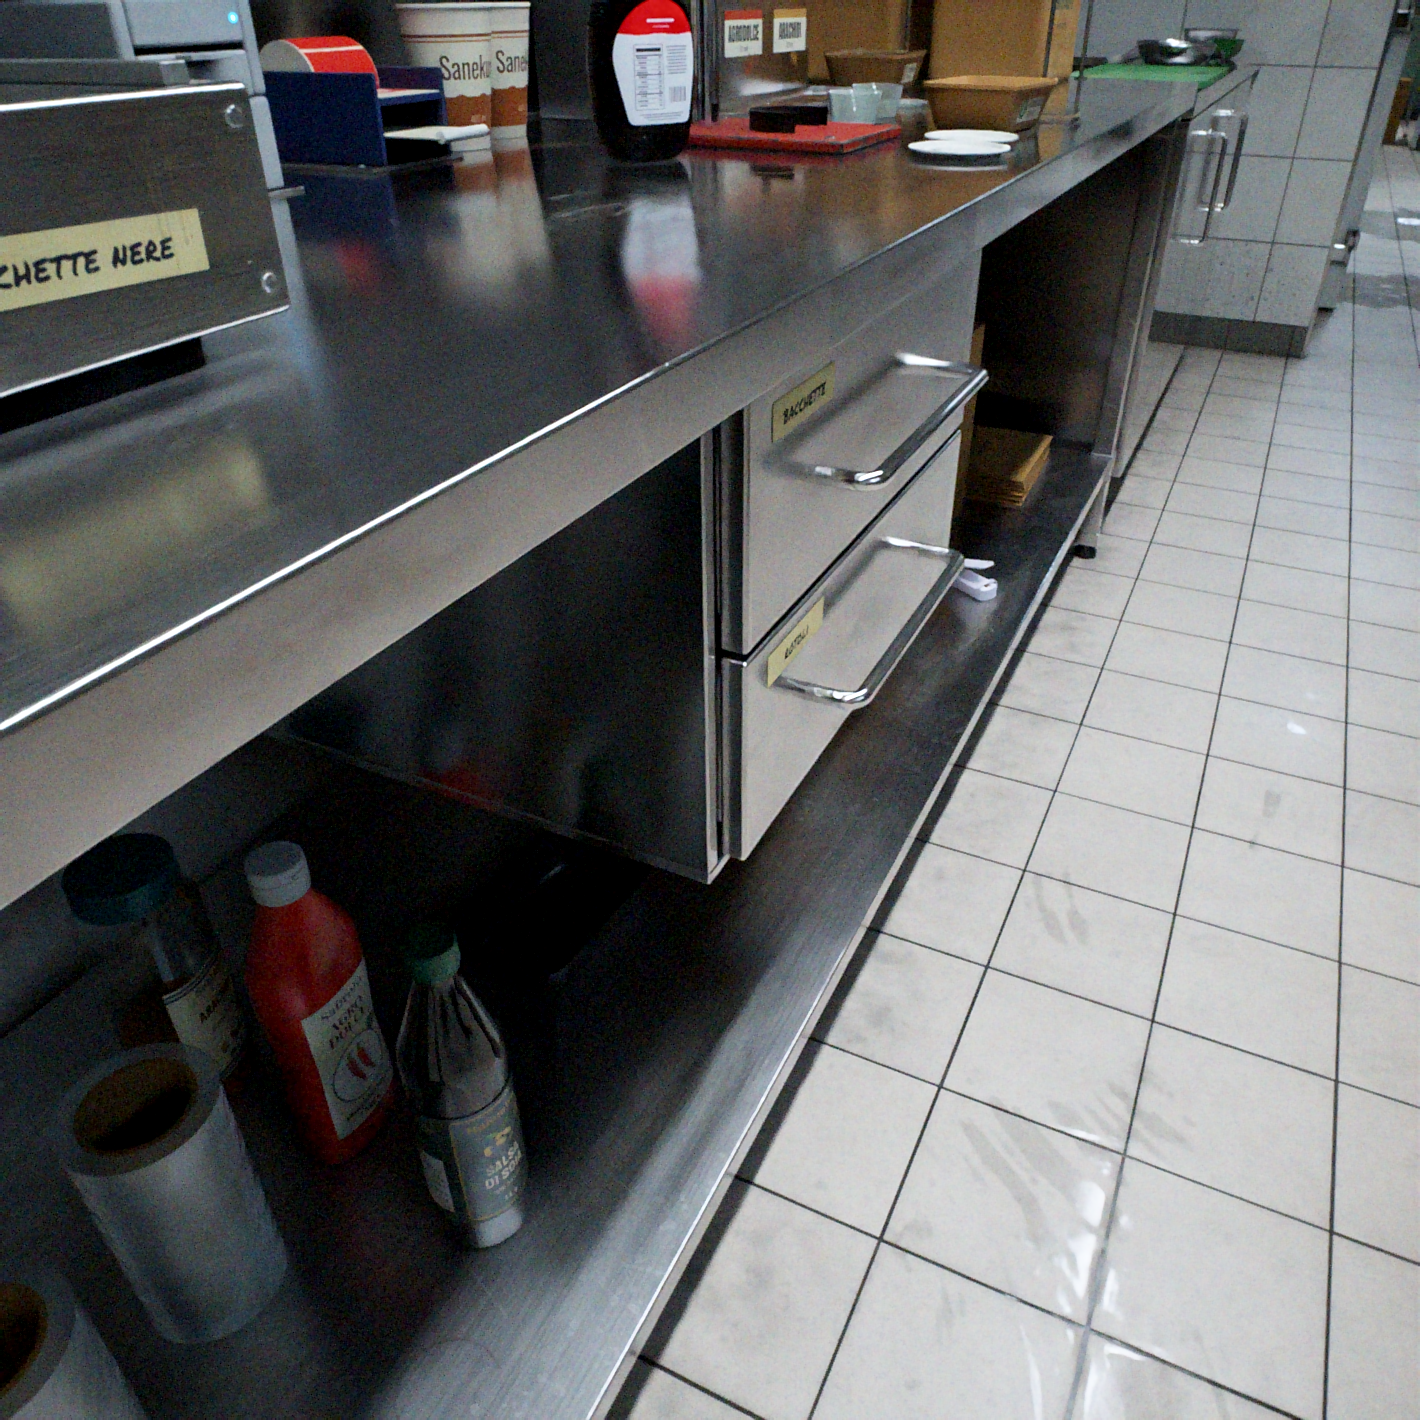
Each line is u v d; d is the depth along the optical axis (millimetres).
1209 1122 1180
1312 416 3141
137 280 402
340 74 911
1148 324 2144
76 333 387
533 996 1049
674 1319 1007
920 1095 1212
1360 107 3245
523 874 1150
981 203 807
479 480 349
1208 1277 1036
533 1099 951
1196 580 2266
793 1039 1004
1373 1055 1252
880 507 799
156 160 398
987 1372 966
